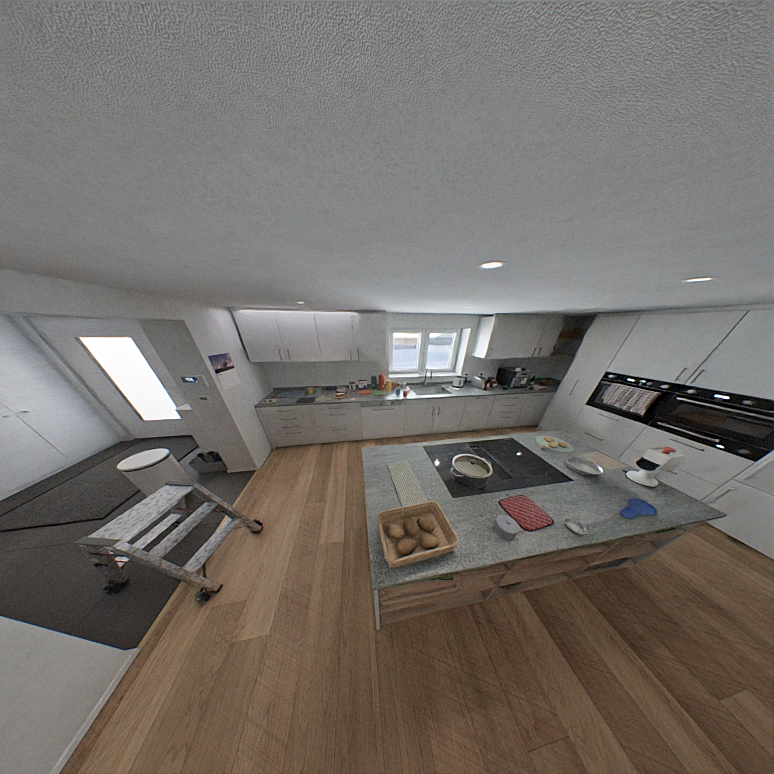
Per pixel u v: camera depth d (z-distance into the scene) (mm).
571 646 1038
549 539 862
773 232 394
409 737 803
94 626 1092
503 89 163
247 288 1030
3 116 188
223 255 552
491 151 220
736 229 384
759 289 934
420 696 893
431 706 870
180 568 1101
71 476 2168
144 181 271
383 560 778
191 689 905
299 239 447
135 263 631
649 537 1076
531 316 2572
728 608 1186
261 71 153
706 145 211
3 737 638
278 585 1271
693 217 345
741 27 129
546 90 163
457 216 349
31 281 768
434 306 1800
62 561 1389
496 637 1066
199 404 1796
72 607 1164
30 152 227
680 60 144
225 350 1887
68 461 2292
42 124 195
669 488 1146
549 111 179
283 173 255
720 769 750
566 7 121
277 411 2340
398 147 216
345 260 584
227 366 1884
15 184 279
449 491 1106
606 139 205
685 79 155
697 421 1695
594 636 1073
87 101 175
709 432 1658
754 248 472
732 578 1330
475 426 3091
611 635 1077
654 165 237
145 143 214
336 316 2169
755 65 147
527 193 288
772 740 804
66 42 138
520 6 121
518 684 925
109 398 2546
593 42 136
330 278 802
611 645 1043
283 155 228
